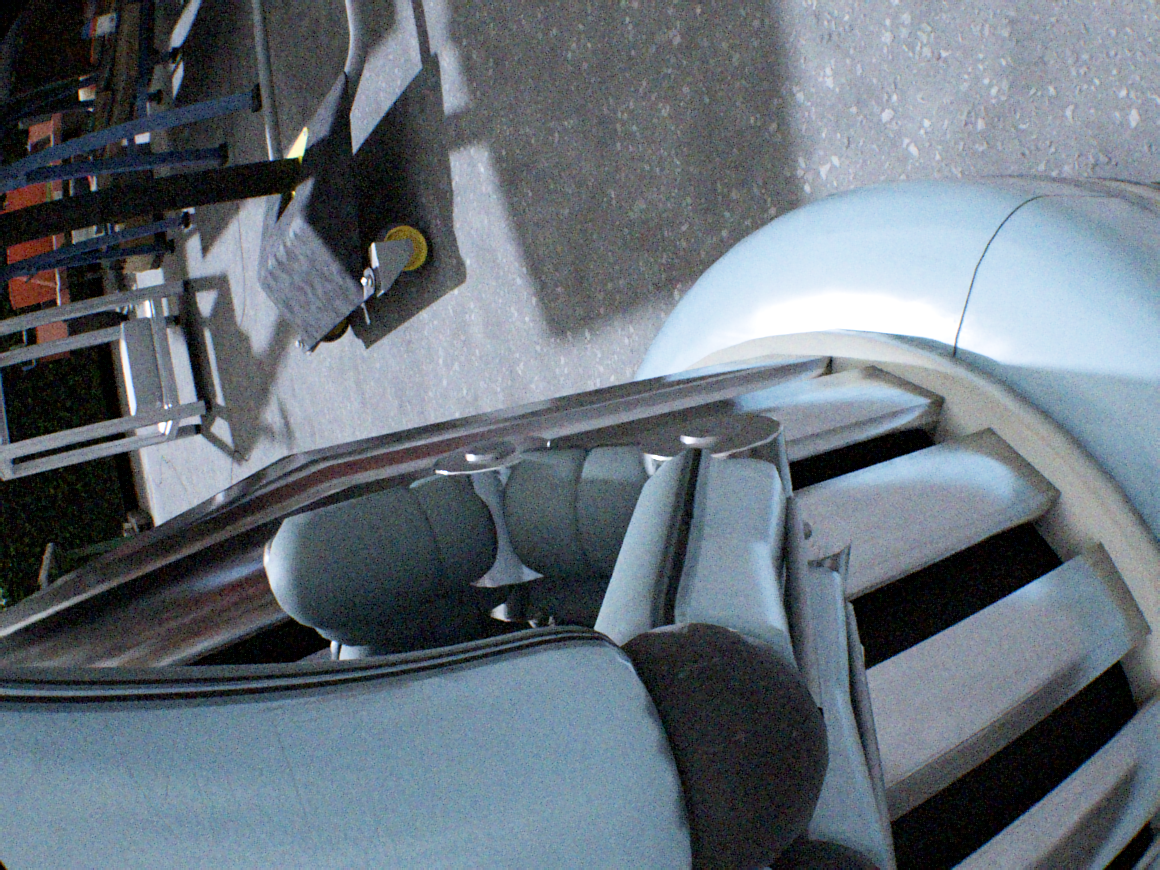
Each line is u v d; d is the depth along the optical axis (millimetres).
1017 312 288
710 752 52
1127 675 249
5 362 3071
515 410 299
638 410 295
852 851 68
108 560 235
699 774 52
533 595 128
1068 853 198
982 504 251
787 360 334
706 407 281
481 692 51
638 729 51
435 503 107
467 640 133
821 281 359
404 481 234
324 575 100
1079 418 271
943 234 314
